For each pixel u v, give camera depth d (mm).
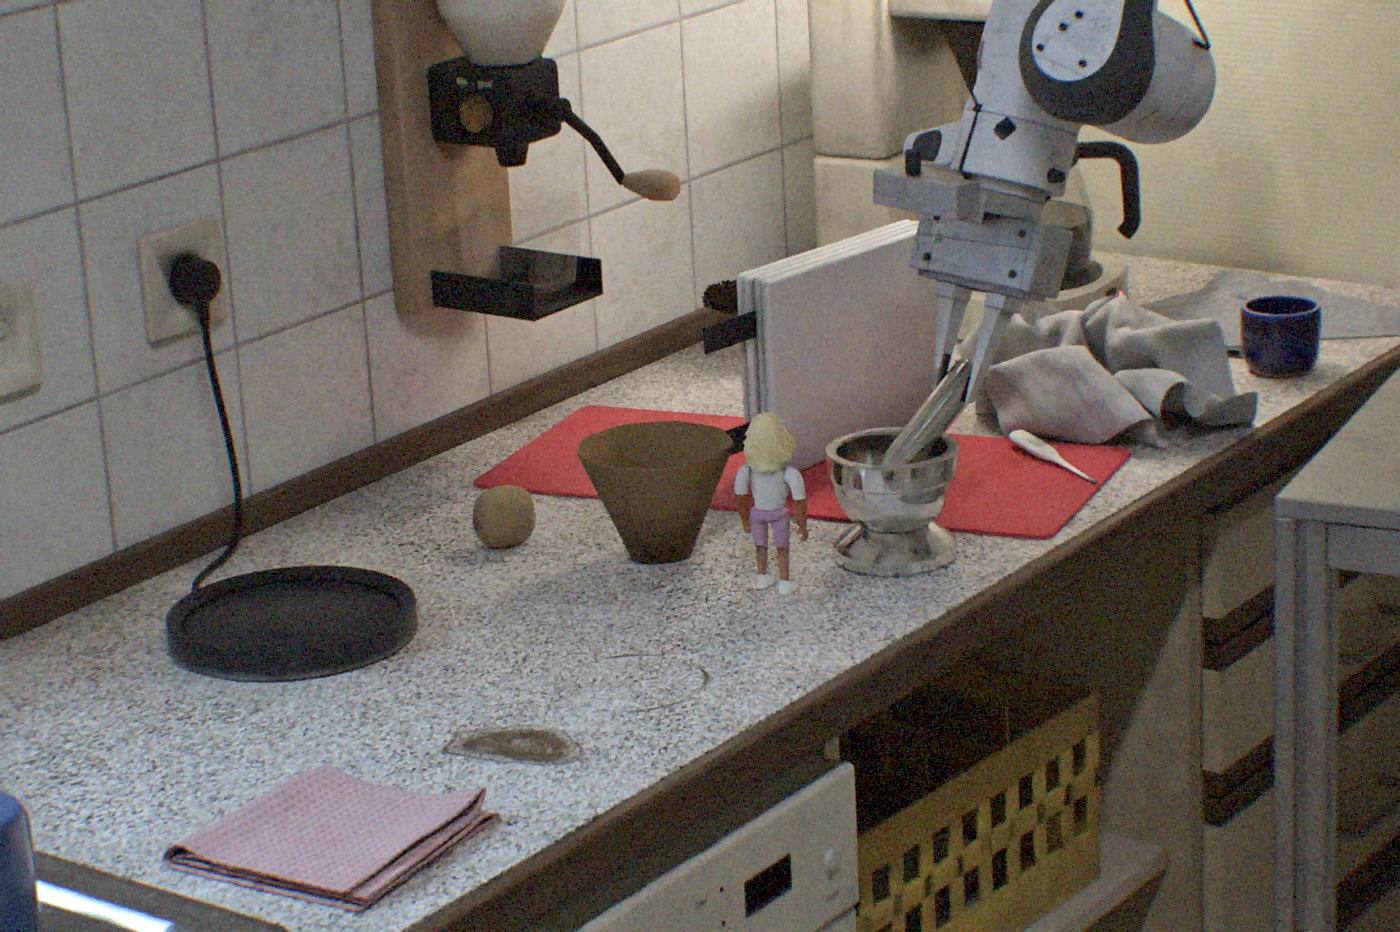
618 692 2312
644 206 3047
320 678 2366
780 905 2293
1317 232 3233
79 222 2488
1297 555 2561
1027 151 2488
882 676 2343
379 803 2128
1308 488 2563
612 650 2388
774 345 2685
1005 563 2515
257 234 2644
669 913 2186
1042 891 2750
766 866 2272
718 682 2319
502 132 2703
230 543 2619
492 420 2892
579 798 2144
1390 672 3111
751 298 2685
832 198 3098
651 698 2298
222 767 2223
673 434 2600
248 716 2306
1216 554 2788
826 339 2730
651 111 3036
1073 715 2746
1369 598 3046
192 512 2629
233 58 2594
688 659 2364
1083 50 2366
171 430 2597
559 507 2694
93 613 2517
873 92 3044
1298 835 2632
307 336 2708
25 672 2408
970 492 2664
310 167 2682
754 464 2449
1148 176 3328
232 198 2615
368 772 2202
